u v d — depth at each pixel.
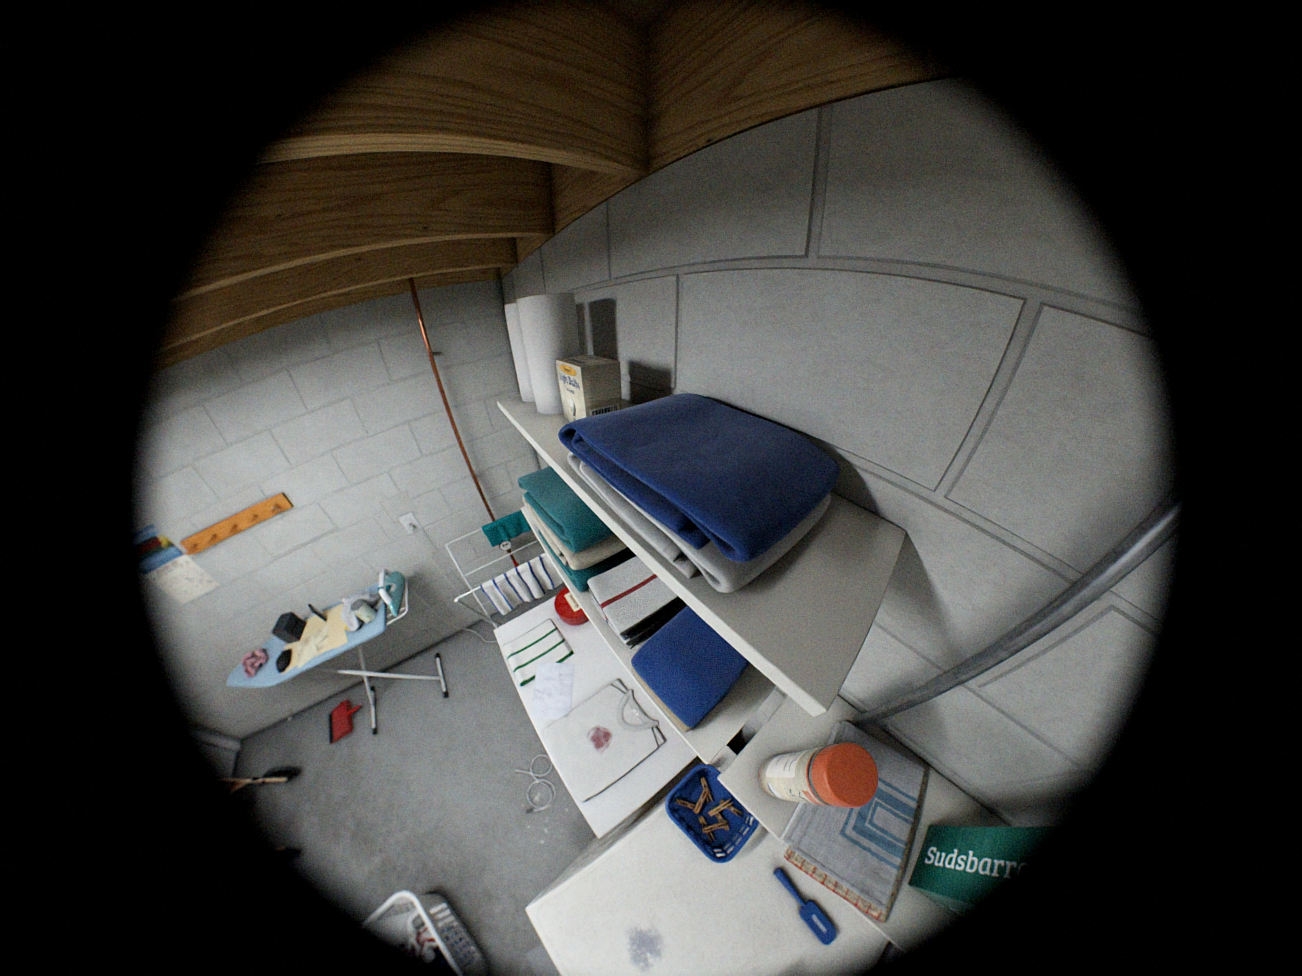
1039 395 0.114
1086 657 0.102
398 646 1.439
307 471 0.788
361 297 0.686
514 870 0.679
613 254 0.427
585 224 0.443
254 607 0.711
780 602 0.189
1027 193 0.064
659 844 0.427
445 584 1.544
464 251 0.659
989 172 0.074
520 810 0.920
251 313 0.328
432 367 0.963
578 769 0.618
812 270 0.219
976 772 0.198
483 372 1.190
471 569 1.641
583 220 0.441
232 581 0.612
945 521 0.208
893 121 0.095
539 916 0.270
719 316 0.332
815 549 0.231
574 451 0.300
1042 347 0.101
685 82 0.172
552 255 0.590
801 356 0.274
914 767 0.262
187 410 0.356
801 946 0.206
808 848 0.209
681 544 0.205
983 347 0.137
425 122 0.121
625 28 0.134
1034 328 0.101
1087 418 0.089
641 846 0.422
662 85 0.189
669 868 0.379
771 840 0.414
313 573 0.924
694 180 0.251
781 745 0.347
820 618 0.175
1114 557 0.078
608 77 0.174
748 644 0.164
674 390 0.469
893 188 0.128
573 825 0.895
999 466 0.155
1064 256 0.066
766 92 0.137
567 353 0.470
